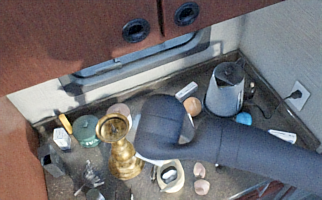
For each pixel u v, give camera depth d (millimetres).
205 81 1327
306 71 981
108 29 577
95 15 541
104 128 918
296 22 943
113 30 583
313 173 379
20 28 500
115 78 1168
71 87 1107
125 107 1154
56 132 1099
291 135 1057
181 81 1337
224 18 688
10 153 867
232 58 1374
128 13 567
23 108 1101
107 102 1246
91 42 584
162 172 1071
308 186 389
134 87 1261
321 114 987
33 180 972
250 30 1218
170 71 1291
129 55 1205
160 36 676
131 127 1202
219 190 1015
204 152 403
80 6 515
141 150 411
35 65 571
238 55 1355
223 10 666
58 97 1132
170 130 410
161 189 1032
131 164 1050
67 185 1067
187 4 605
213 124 410
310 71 963
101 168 1099
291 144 394
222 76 1052
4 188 746
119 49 628
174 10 608
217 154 404
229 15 687
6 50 521
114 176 1075
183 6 605
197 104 1162
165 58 1200
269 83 1225
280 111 1186
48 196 1047
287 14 970
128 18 576
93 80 1149
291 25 970
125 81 1220
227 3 654
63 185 1068
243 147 395
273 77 1181
